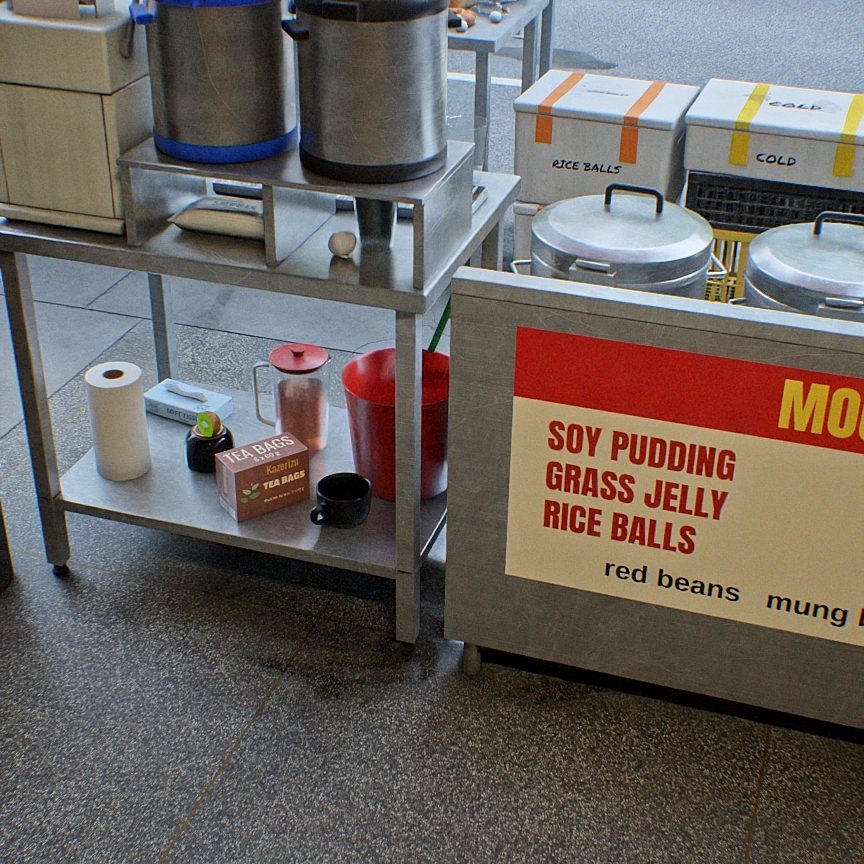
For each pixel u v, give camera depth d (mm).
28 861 2276
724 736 2554
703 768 2482
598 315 2204
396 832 2341
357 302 2357
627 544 2397
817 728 2576
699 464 2276
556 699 2636
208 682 2666
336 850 2305
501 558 2498
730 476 2268
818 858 2303
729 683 2473
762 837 2342
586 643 2531
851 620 2328
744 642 2420
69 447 3416
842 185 3731
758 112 3808
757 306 2420
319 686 2660
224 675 2684
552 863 2287
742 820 2375
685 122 3795
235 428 3111
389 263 2422
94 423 2862
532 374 2293
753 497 2274
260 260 2426
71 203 2517
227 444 2940
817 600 2331
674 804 2405
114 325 4009
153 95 2373
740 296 3990
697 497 2307
